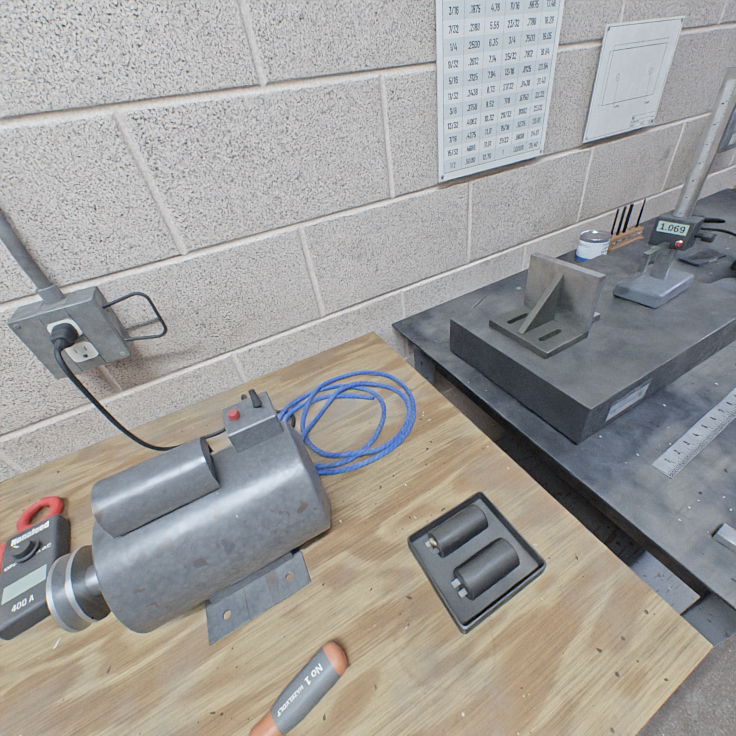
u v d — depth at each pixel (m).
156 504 0.323
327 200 0.650
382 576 0.415
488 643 0.354
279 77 0.527
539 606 0.373
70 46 0.417
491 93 0.688
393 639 0.366
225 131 0.528
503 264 0.963
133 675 0.369
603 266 0.786
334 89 0.569
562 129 0.832
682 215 0.593
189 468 0.330
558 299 0.598
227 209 0.580
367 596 0.400
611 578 0.385
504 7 0.620
